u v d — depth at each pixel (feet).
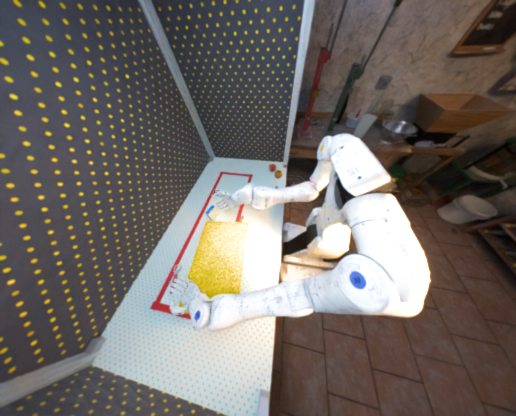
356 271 0.786
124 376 1.627
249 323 1.858
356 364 3.077
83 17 1.381
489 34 2.808
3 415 1.073
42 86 1.198
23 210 1.177
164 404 1.407
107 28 1.566
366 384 2.905
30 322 1.279
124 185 1.927
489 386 2.812
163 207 2.640
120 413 1.249
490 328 3.318
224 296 1.545
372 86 3.845
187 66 2.438
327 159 1.625
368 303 0.685
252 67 2.294
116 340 1.822
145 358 1.708
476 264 4.143
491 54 3.041
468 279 3.927
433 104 3.328
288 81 2.366
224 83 2.557
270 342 1.738
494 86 3.412
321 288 1.061
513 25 2.679
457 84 3.509
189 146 3.171
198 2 1.830
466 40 2.917
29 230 1.217
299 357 3.183
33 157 1.195
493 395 2.745
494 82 3.361
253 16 1.848
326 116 4.597
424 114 3.637
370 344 3.252
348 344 3.270
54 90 1.261
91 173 1.575
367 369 3.027
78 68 1.388
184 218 2.937
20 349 1.243
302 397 2.845
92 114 1.526
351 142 0.947
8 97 1.058
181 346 1.757
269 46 2.056
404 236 0.716
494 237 4.198
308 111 3.737
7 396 1.155
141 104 2.025
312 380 2.972
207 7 1.852
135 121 1.971
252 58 2.200
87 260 1.629
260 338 1.765
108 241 1.816
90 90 1.489
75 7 1.324
